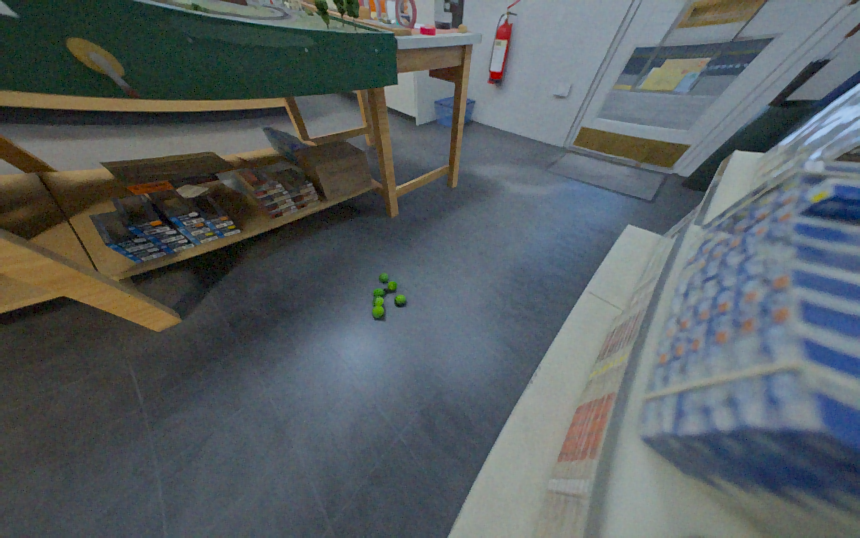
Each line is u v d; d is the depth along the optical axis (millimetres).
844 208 384
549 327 1060
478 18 2543
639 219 1681
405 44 1013
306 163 1247
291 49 776
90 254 971
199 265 1209
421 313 1075
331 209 1597
